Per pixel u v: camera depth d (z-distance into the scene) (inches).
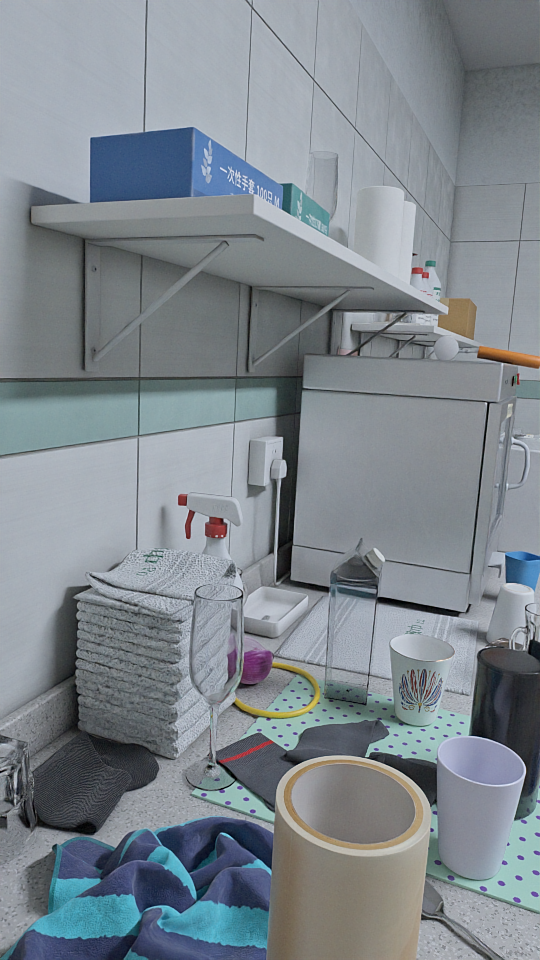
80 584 33.39
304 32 50.67
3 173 26.02
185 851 23.61
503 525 65.95
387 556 51.30
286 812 15.65
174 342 38.85
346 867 14.46
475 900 23.33
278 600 50.78
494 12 95.08
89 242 30.49
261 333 49.76
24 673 30.37
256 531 53.16
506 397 52.28
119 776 28.05
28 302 28.02
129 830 25.94
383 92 71.27
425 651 36.05
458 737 25.89
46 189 28.21
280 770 29.74
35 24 26.59
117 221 26.00
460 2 92.95
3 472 27.83
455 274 119.71
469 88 114.73
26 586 29.86
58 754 28.98
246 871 22.15
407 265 60.19
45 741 31.04
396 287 43.75
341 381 50.86
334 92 57.92
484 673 27.05
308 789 17.43
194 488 43.04
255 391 49.96
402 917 15.01
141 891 21.59
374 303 55.58
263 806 27.57
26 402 28.58
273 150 48.06
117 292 33.44
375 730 33.27
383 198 54.40
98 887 20.97
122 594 31.03
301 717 34.64
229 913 21.55
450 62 102.34
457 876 24.26
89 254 30.71
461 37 102.87
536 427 117.81
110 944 20.04
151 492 38.42
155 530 39.29
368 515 51.46
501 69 112.36
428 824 15.48
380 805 17.53
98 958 19.88
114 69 31.27
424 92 88.98
